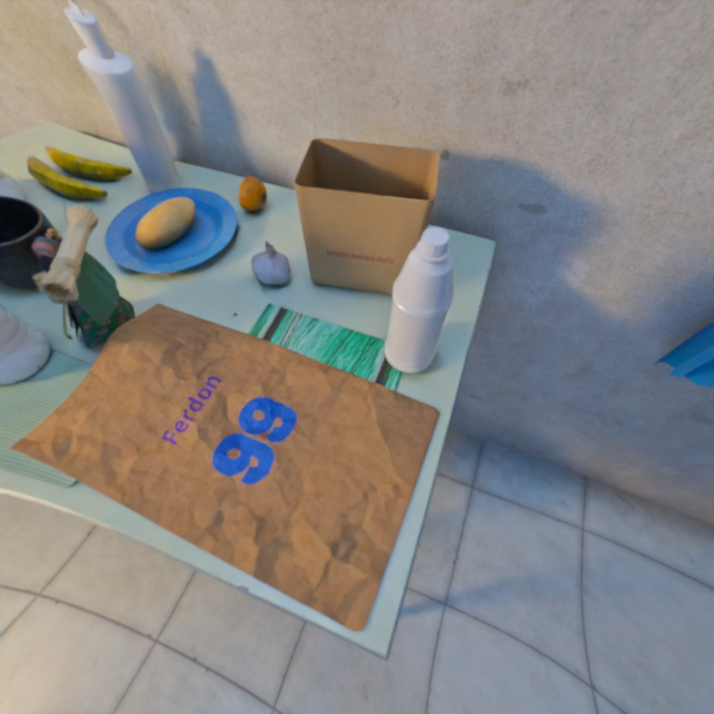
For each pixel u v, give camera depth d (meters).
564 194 0.602
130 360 0.508
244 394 0.510
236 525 0.425
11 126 0.975
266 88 0.649
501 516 1.150
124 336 0.522
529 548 1.103
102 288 0.502
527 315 0.813
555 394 0.972
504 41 0.496
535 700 0.945
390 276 0.574
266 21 0.578
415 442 0.478
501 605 1.028
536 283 0.745
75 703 0.953
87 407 0.493
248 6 0.576
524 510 1.160
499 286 0.783
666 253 0.617
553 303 0.766
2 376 0.492
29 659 0.994
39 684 0.973
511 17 0.482
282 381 0.521
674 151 0.525
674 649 1.016
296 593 0.390
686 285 0.646
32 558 1.088
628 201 0.578
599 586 1.060
